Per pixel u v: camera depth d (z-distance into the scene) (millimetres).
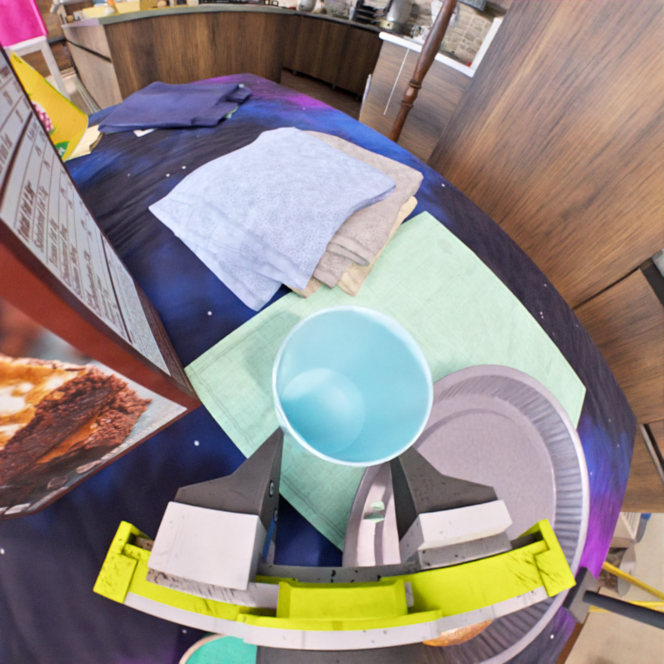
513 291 315
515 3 189
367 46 1623
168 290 211
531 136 372
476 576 66
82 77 1459
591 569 180
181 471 161
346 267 223
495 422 223
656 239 278
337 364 187
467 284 293
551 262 519
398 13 1310
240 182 202
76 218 70
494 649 115
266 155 218
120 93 721
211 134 323
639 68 136
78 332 55
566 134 313
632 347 425
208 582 58
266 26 857
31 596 77
